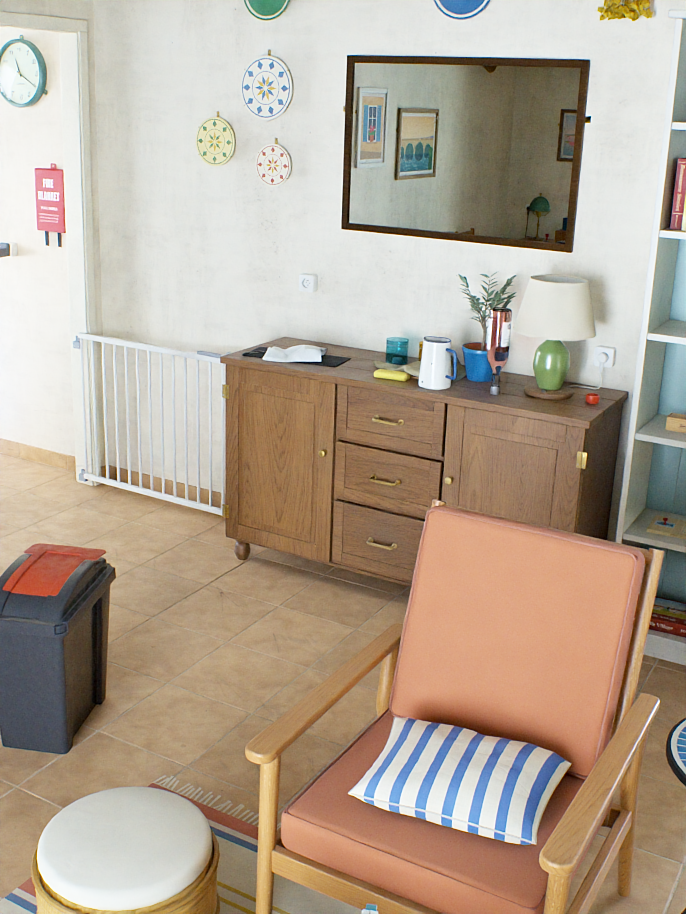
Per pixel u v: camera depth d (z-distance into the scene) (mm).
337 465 3995
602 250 3763
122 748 3100
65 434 5321
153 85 4530
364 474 3953
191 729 3208
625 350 3814
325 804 2207
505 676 2385
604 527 3946
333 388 3917
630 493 3648
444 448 3797
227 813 2834
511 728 2371
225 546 4528
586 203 3749
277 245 4426
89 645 3181
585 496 3623
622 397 3765
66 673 2969
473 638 2424
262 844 2209
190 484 4994
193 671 3535
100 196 4826
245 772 3012
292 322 4486
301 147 4254
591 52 3607
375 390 3816
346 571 4332
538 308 3578
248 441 4178
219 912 2271
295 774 3012
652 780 3036
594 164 3700
